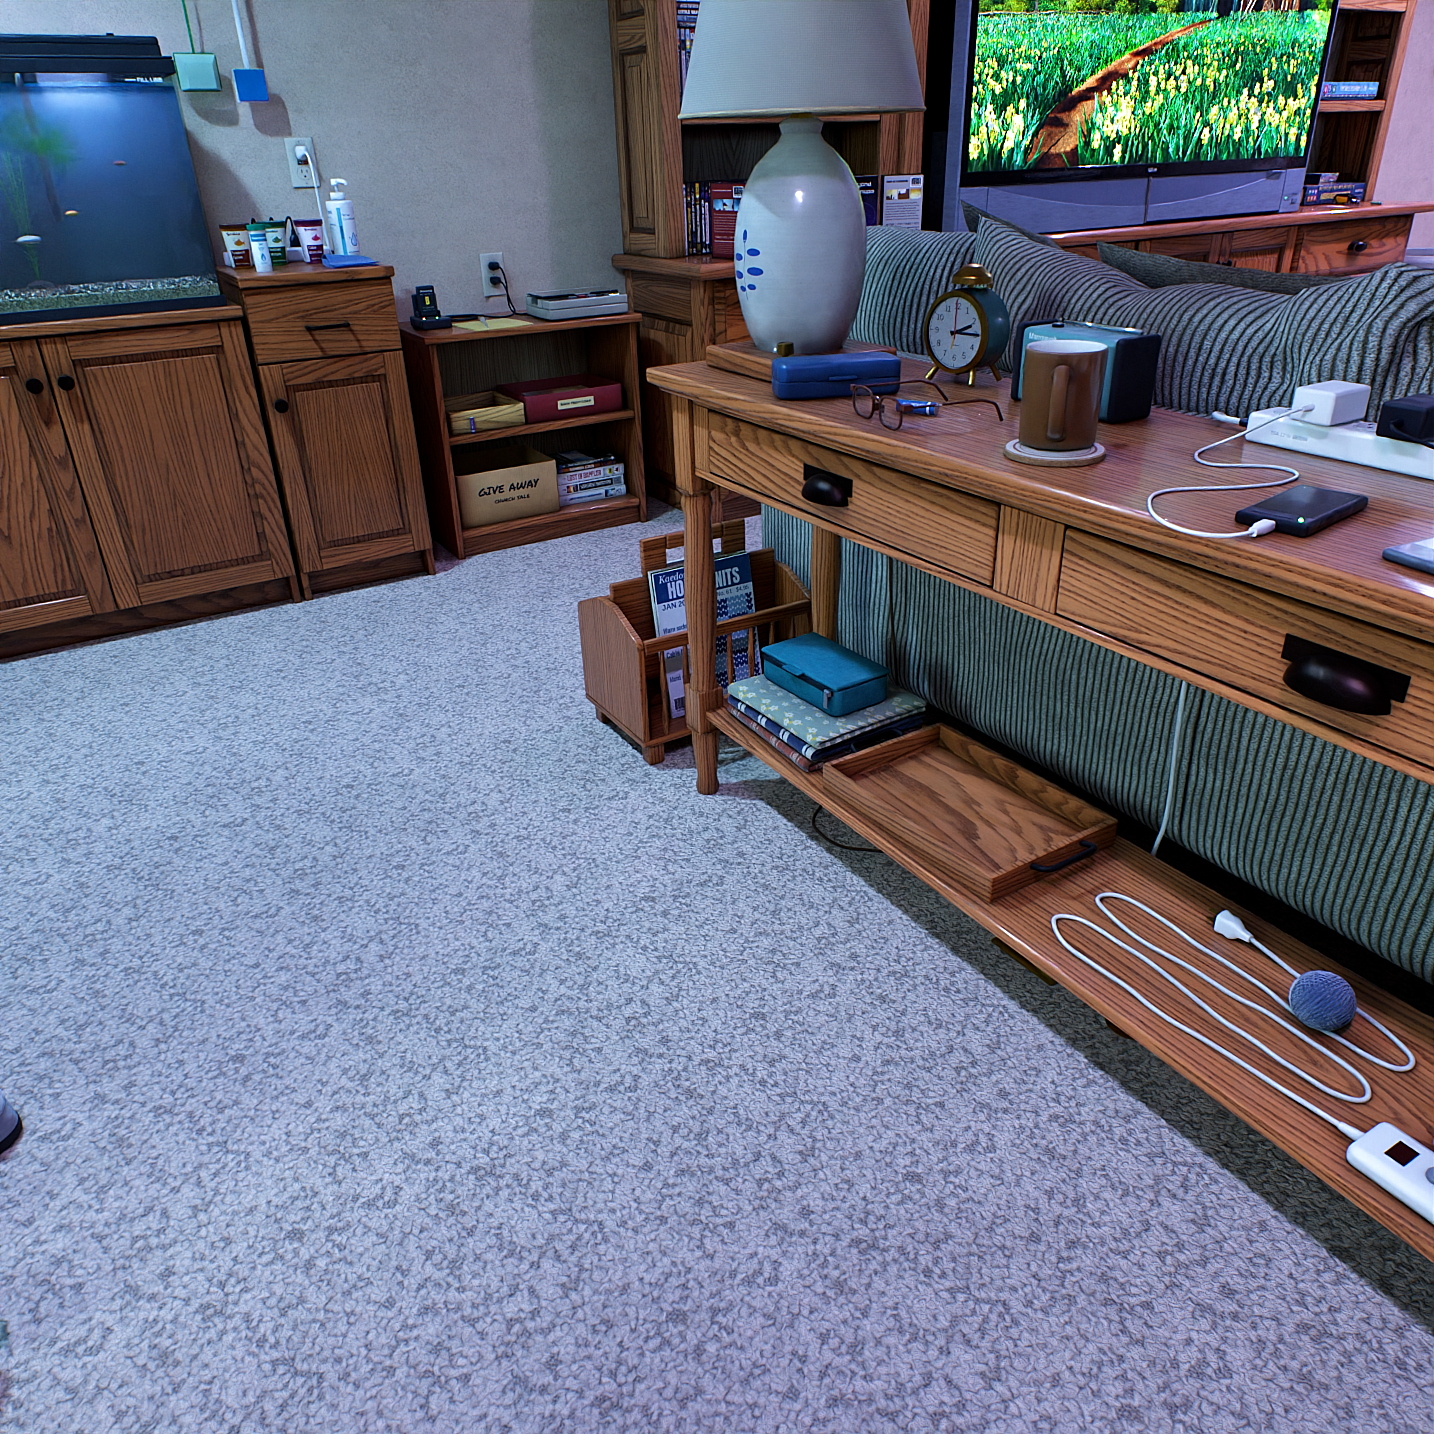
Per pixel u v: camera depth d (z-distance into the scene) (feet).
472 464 10.686
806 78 4.241
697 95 4.483
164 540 8.441
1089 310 4.908
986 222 5.621
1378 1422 3.156
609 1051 4.538
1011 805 5.048
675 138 9.779
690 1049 4.535
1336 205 14.491
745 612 6.838
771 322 4.915
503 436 9.867
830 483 4.408
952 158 10.709
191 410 8.197
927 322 4.738
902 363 5.249
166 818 6.246
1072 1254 3.657
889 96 4.353
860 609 6.652
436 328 9.489
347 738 7.047
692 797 6.293
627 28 9.740
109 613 8.610
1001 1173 3.951
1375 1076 3.580
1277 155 12.951
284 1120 4.259
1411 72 16.062
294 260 9.044
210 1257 3.735
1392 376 4.024
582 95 10.137
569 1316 3.511
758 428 4.815
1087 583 3.441
